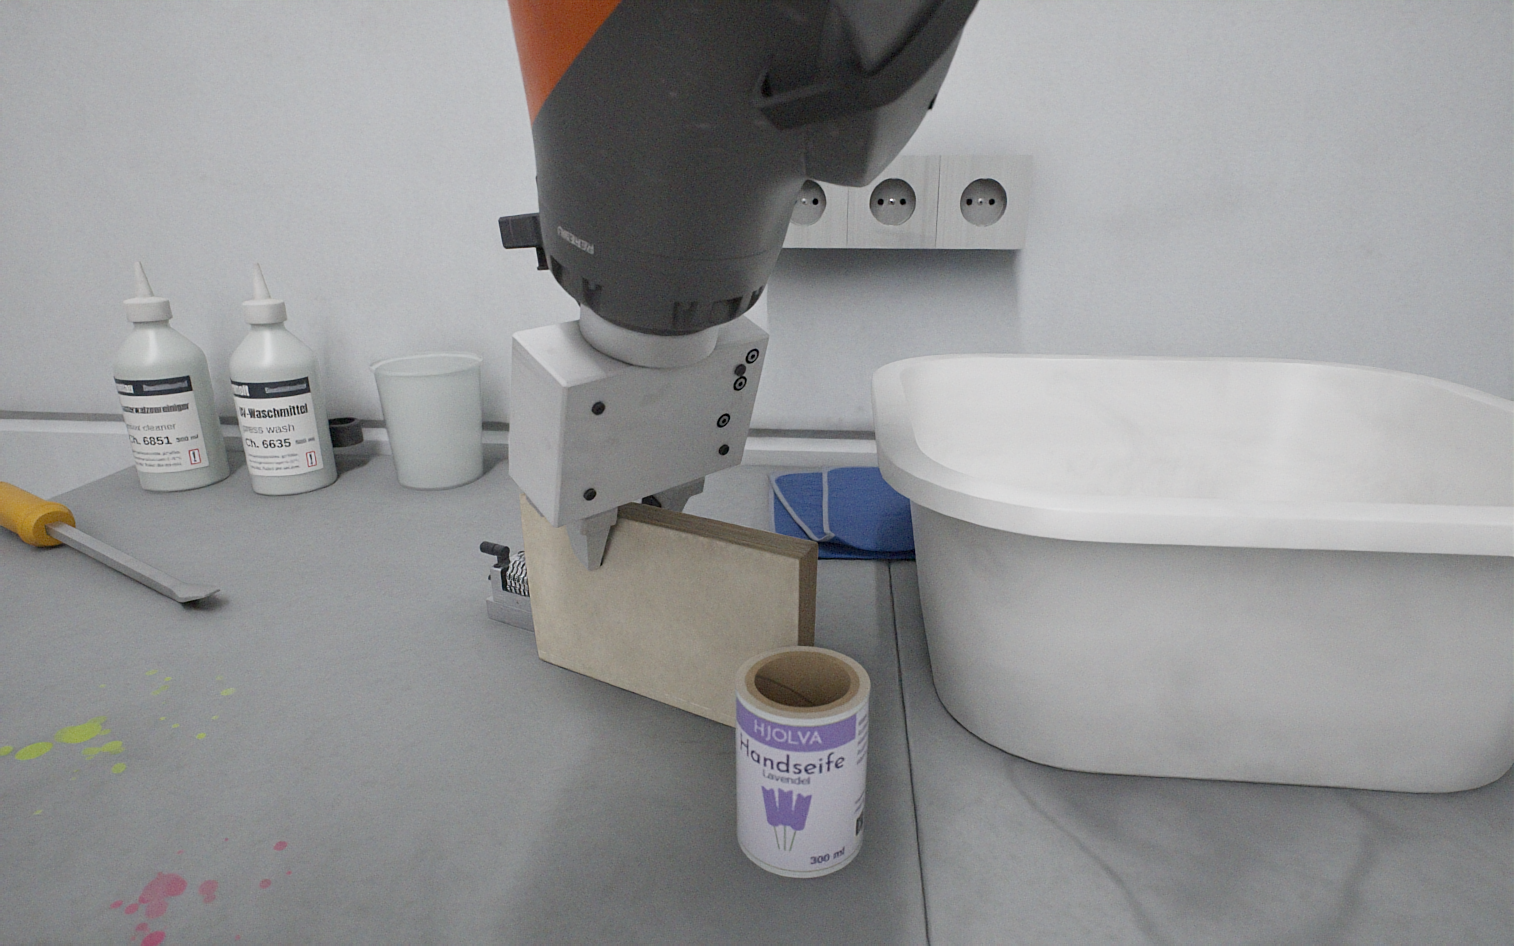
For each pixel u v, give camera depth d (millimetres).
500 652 538
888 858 374
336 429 857
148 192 861
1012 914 346
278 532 721
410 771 431
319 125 824
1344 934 337
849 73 265
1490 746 397
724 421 440
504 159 817
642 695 493
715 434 442
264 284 774
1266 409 613
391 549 687
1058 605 385
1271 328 798
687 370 401
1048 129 764
